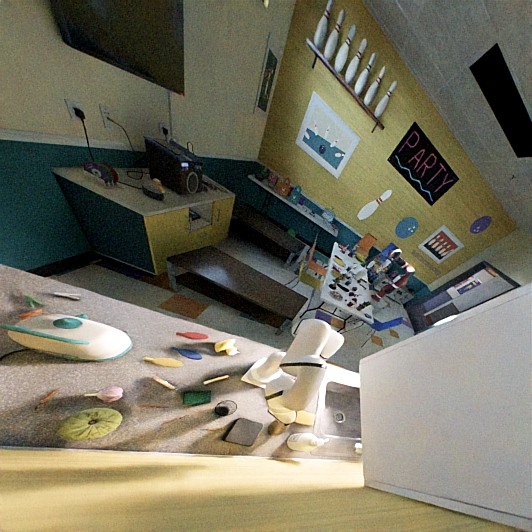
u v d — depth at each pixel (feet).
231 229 8.791
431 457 0.763
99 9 2.779
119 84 3.609
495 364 0.743
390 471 0.874
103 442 1.564
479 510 0.581
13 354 1.582
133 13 3.100
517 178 7.989
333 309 10.520
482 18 4.197
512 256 11.532
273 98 8.269
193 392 2.063
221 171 7.908
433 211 11.676
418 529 0.466
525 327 0.723
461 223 12.166
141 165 4.819
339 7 6.464
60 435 1.348
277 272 9.652
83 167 3.590
